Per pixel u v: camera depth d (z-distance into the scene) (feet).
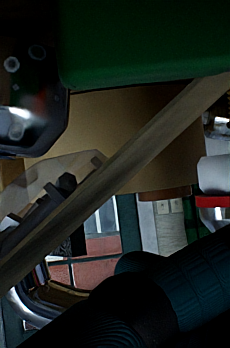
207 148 1.814
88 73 0.452
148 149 0.698
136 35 0.456
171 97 1.129
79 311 0.530
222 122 1.433
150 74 0.462
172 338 0.541
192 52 0.462
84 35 0.451
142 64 0.457
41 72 0.544
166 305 0.540
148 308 0.535
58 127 0.563
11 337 15.107
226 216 0.898
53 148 1.125
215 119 1.431
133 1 0.456
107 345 0.504
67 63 0.449
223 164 0.898
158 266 0.564
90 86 0.465
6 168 1.392
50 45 0.670
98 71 0.453
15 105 0.532
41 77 0.544
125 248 15.026
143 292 0.538
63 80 0.455
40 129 0.549
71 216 0.683
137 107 1.100
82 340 0.503
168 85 1.127
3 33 0.587
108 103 1.095
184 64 0.463
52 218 0.577
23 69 0.536
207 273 0.564
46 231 0.627
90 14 0.452
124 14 0.455
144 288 0.541
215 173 0.923
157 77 0.467
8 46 0.534
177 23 0.461
